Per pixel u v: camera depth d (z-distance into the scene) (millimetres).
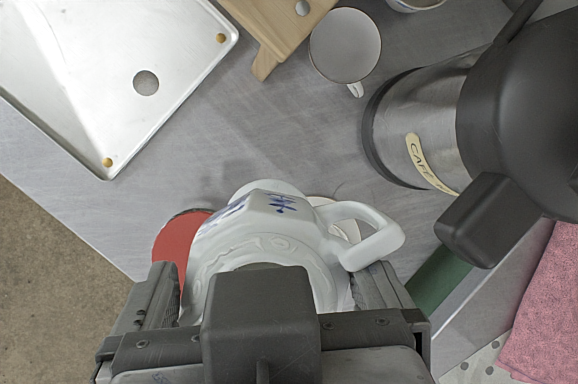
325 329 168
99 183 649
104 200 652
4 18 616
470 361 627
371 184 695
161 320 206
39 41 623
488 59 395
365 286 216
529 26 381
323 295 240
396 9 634
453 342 622
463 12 688
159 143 654
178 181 661
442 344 621
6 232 1405
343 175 688
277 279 157
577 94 344
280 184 350
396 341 161
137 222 660
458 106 415
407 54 684
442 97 456
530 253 624
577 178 293
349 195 692
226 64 655
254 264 347
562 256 597
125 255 662
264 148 671
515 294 627
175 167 659
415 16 680
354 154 688
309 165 681
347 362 151
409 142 528
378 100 651
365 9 671
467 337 624
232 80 658
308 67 669
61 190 645
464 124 403
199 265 250
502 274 622
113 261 661
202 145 661
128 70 639
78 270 1438
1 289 1417
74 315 1448
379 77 682
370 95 683
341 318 174
